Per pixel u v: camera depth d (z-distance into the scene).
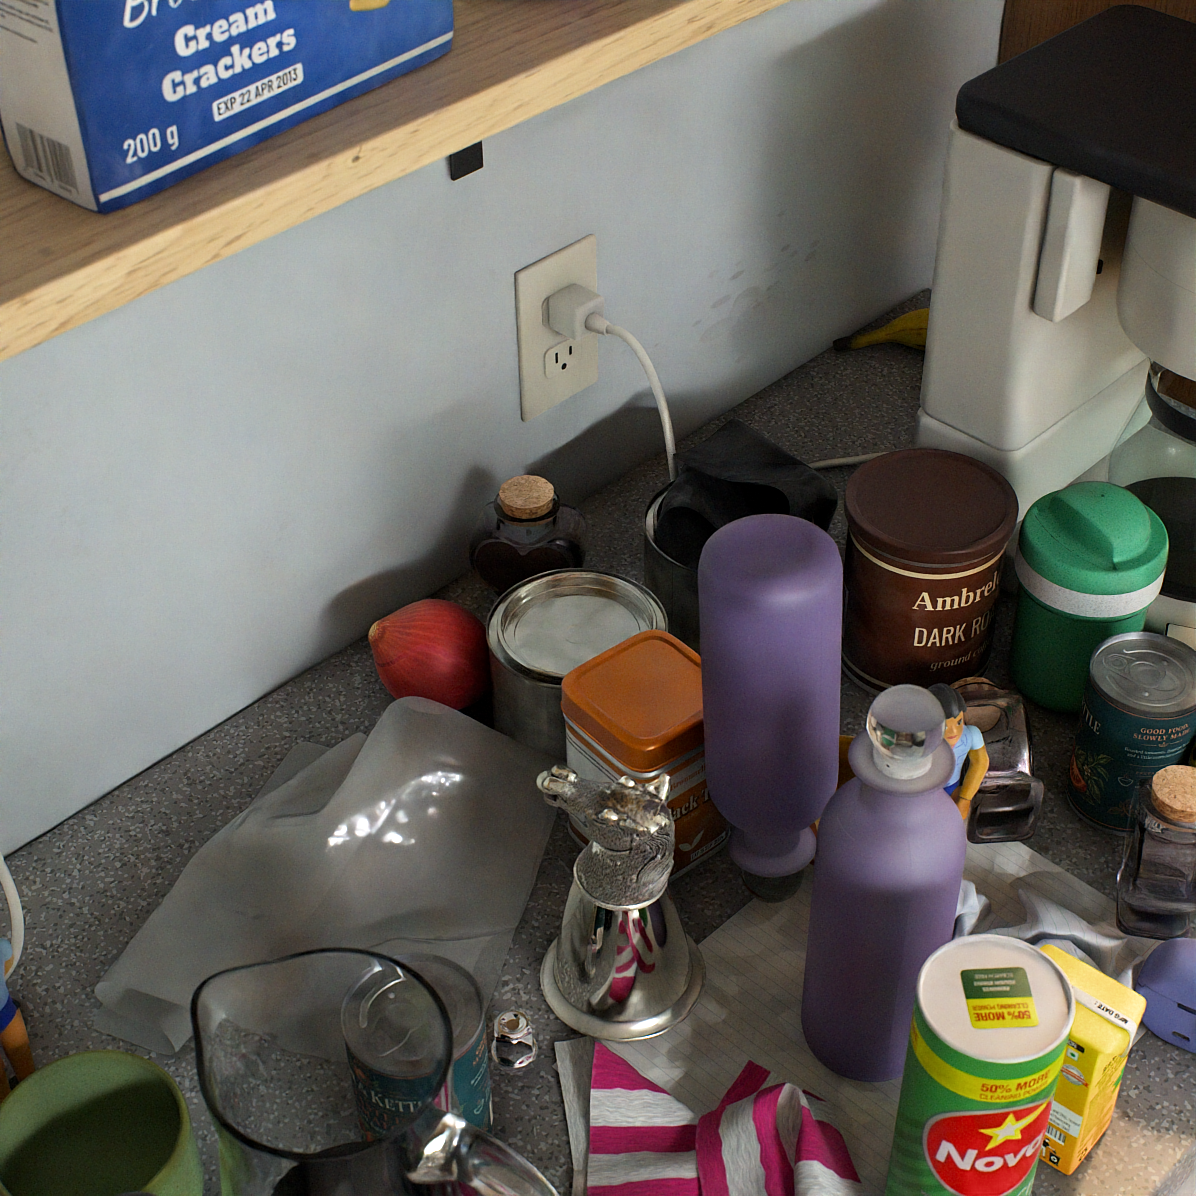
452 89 0.778
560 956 1.005
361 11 0.753
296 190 0.728
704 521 1.191
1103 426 1.284
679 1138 0.945
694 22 0.852
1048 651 1.143
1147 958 0.984
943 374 1.209
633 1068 0.976
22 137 0.707
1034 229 1.103
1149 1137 0.948
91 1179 0.930
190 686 1.155
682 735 1.011
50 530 1.020
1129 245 1.111
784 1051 0.991
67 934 1.058
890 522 1.131
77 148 0.685
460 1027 0.886
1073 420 1.245
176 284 1.006
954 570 1.121
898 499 1.148
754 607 0.900
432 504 1.243
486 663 1.161
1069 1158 0.921
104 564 1.060
